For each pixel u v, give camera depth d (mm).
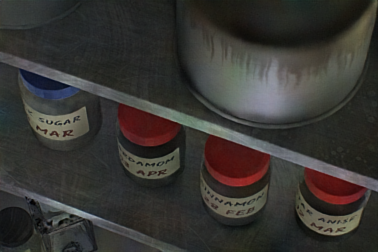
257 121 1040
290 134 1037
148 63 1086
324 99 1021
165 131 1287
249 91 996
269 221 1362
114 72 1080
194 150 1422
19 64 1103
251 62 957
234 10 958
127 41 1102
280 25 948
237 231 1355
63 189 1391
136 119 1297
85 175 1403
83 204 1379
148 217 1368
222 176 1255
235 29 947
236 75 982
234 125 1044
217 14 956
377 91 1064
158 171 1348
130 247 1979
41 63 1087
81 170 1407
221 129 1046
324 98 1019
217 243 1346
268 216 1366
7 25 1109
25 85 1322
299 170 1403
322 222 1292
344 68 993
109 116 1453
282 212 1369
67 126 1363
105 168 1408
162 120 1296
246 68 967
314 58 952
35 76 1310
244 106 1022
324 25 948
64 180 1399
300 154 1026
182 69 1076
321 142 1032
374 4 968
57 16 1116
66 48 1098
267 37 941
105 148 1425
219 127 1045
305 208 1294
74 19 1118
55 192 1389
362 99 1059
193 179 1398
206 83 1028
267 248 1342
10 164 1413
